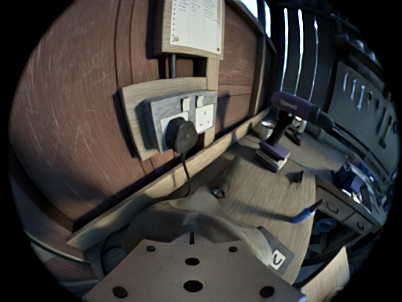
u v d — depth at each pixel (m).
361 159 0.283
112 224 0.162
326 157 0.421
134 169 0.235
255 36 0.339
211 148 0.351
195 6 0.096
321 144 0.545
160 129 0.157
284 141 0.534
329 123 0.158
